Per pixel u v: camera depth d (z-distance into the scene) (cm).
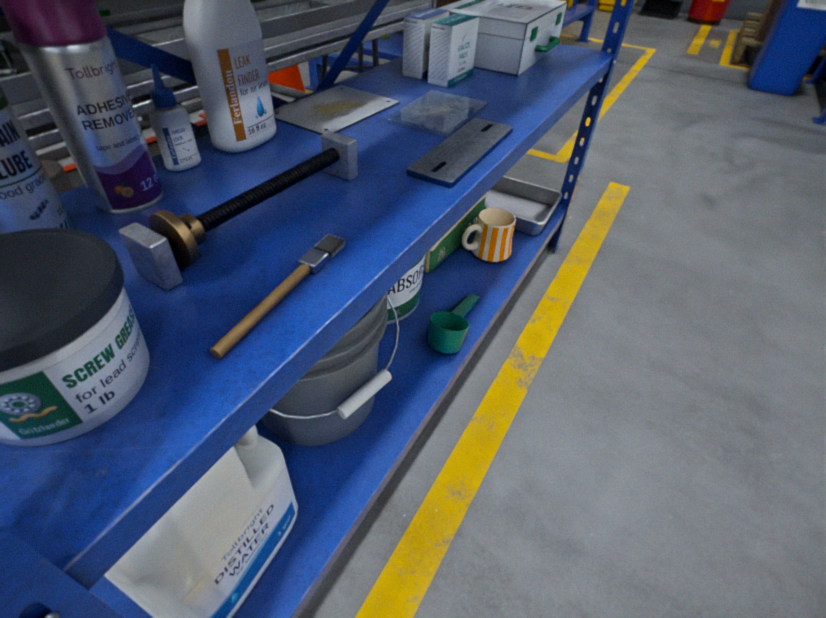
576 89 80.7
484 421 90.2
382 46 212.3
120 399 28.2
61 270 25.8
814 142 205.7
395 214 47.4
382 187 51.5
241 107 53.3
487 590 68.5
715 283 126.2
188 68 55.2
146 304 36.0
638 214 152.1
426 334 87.7
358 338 57.2
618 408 93.9
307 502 63.0
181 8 75.2
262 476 48.9
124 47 48.3
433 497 78.5
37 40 35.0
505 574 70.2
